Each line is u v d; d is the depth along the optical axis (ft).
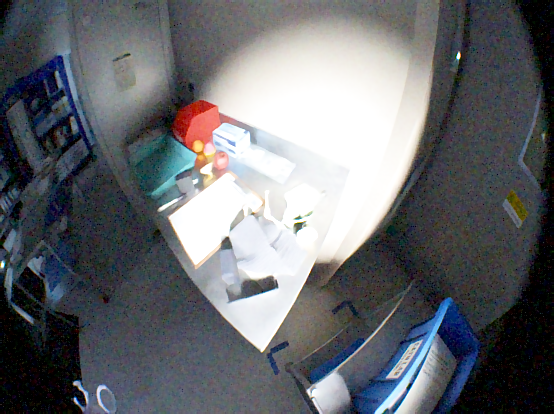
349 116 1.721
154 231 4.343
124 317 2.488
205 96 3.319
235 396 1.690
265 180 2.235
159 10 2.687
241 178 2.268
